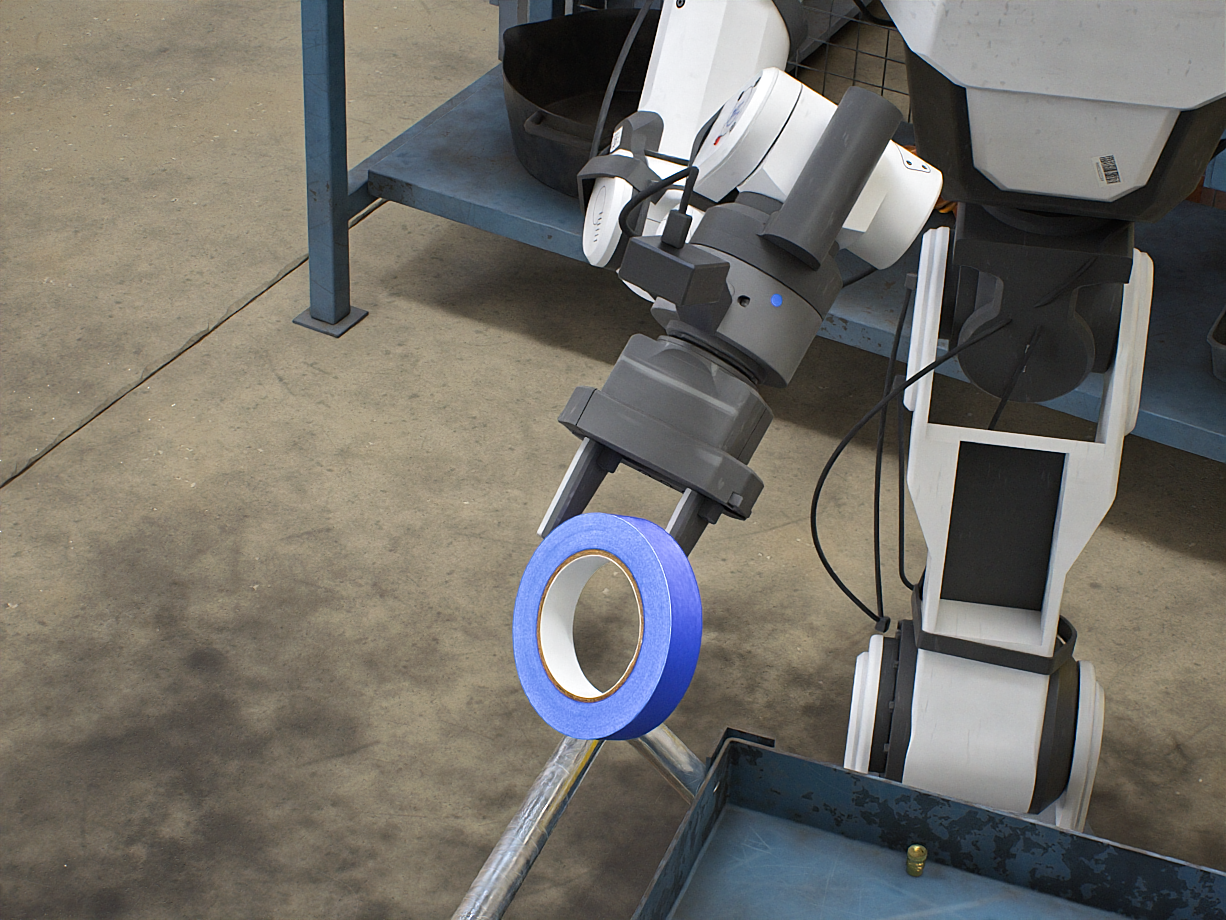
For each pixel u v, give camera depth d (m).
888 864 1.601
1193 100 1.669
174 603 3.120
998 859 1.582
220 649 3.050
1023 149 1.731
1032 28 1.647
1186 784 2.932
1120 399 1.897
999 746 1.981
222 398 3.501
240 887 2.720
